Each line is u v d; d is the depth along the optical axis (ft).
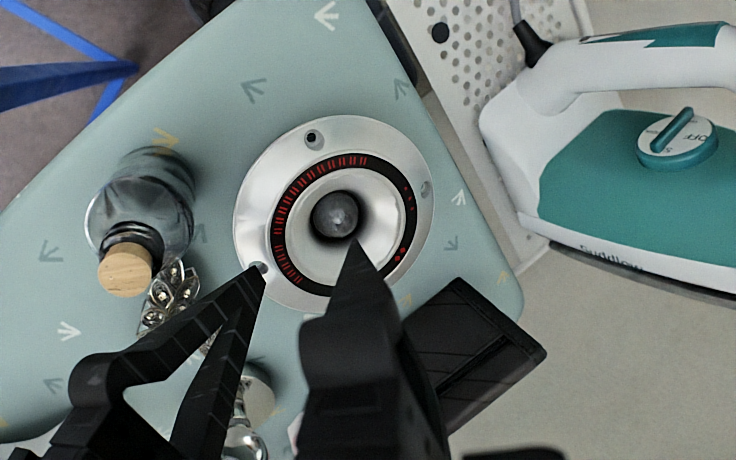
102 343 0.709
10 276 0.599
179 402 0.828
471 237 0.961
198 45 0.585
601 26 1.414
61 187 0.584
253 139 0.674
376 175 0.547
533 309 1.292
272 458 1.009
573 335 1.151
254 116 0.660
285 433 0.988
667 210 0.632
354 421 0.213
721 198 0.548
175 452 0.352
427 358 0.852
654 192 0.649
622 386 0.971
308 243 0.578
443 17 2.288
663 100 1.400
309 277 0.571
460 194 0.897
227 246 0.732
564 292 1.268
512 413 1.095
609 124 0.845
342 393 0.233
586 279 1.252
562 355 1.129
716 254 0.583
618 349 1.043
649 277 0.747
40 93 1.059
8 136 2.645
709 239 0.581
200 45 0.586
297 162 0.503
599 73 0.643
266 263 0.542
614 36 0.613
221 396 0.422
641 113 0.815
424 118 0.789
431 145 0.816
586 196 0.783
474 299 0.914
